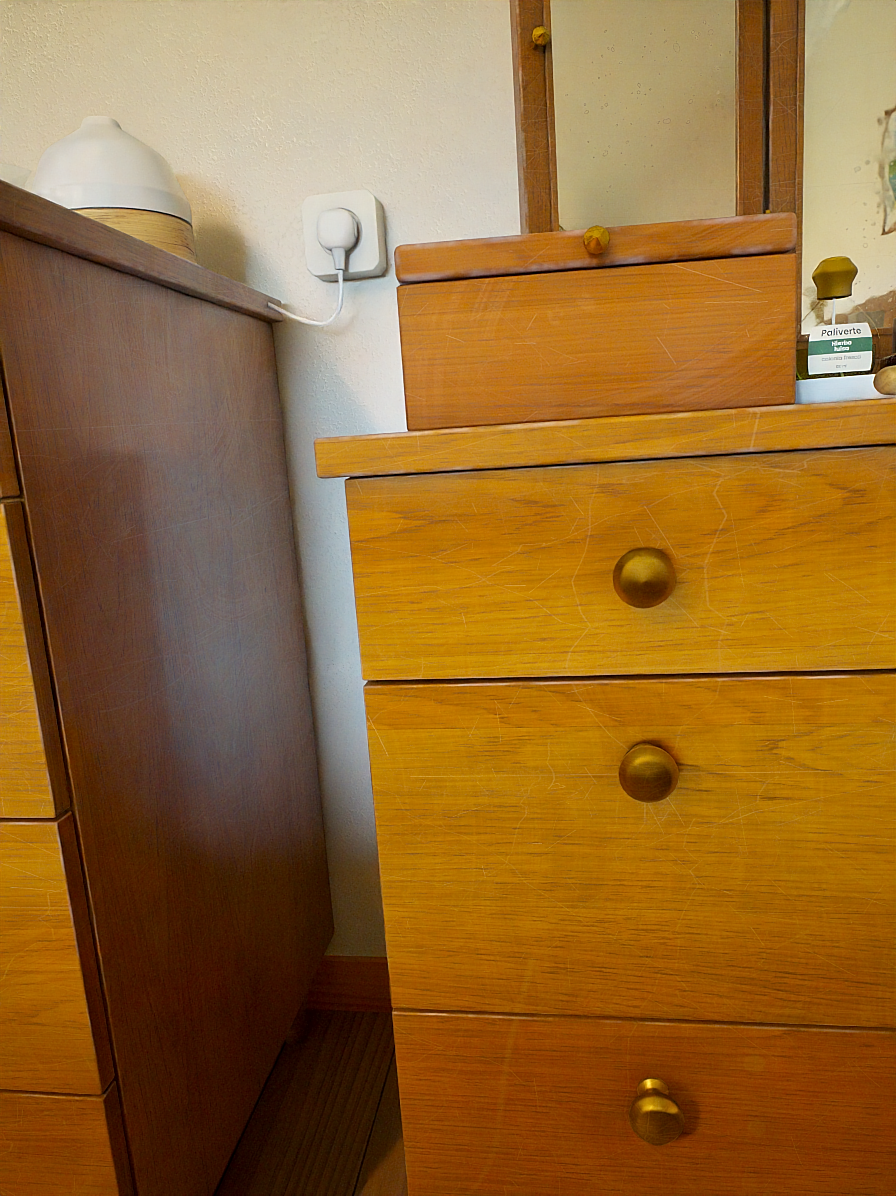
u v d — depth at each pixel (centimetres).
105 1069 57.6
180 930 68.5
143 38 92.9
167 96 93.8
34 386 52.5
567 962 54.1
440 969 55.6
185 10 91.7
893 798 49.0
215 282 76.9
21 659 51.3
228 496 81.4
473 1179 58.5
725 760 50.0
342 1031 108.7
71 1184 59.0
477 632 50.7
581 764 51.4
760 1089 53.9
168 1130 65.4
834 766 49.1
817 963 51.7
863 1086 52.8
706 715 49.6
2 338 49.7
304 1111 96.0
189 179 95.2
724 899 51.7
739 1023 53.5
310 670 104.9
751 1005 52.9
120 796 60.4
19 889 54.7
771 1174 55.0
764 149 86.2
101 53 93.9
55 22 94.0
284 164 93.4
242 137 93.5
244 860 81.8
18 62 95.4
